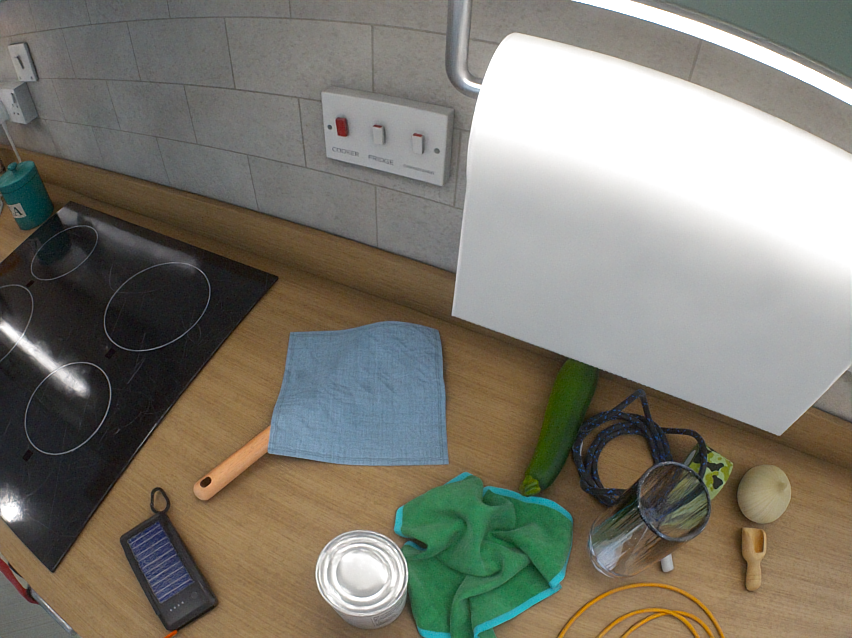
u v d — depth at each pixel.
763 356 0.220
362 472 0.542
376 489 0.530
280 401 0.569
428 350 0.635
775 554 0.459
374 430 0.574
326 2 0.429
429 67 0.445
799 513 0.490
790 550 0.459
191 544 0.473
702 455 0.489
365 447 0.561
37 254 0.765
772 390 0.231
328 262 0.704
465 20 0.215
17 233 0.820
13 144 0.833
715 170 0.180
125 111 0.670
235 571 0.459
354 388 0.598
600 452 0.555
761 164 0.173
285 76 0.517
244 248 0.769
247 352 0.644
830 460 0.528
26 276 0.727
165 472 0.526
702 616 0.422
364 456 0.554
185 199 0.745
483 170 0.225
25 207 0.788
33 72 0.681
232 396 0.599
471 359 0.647
